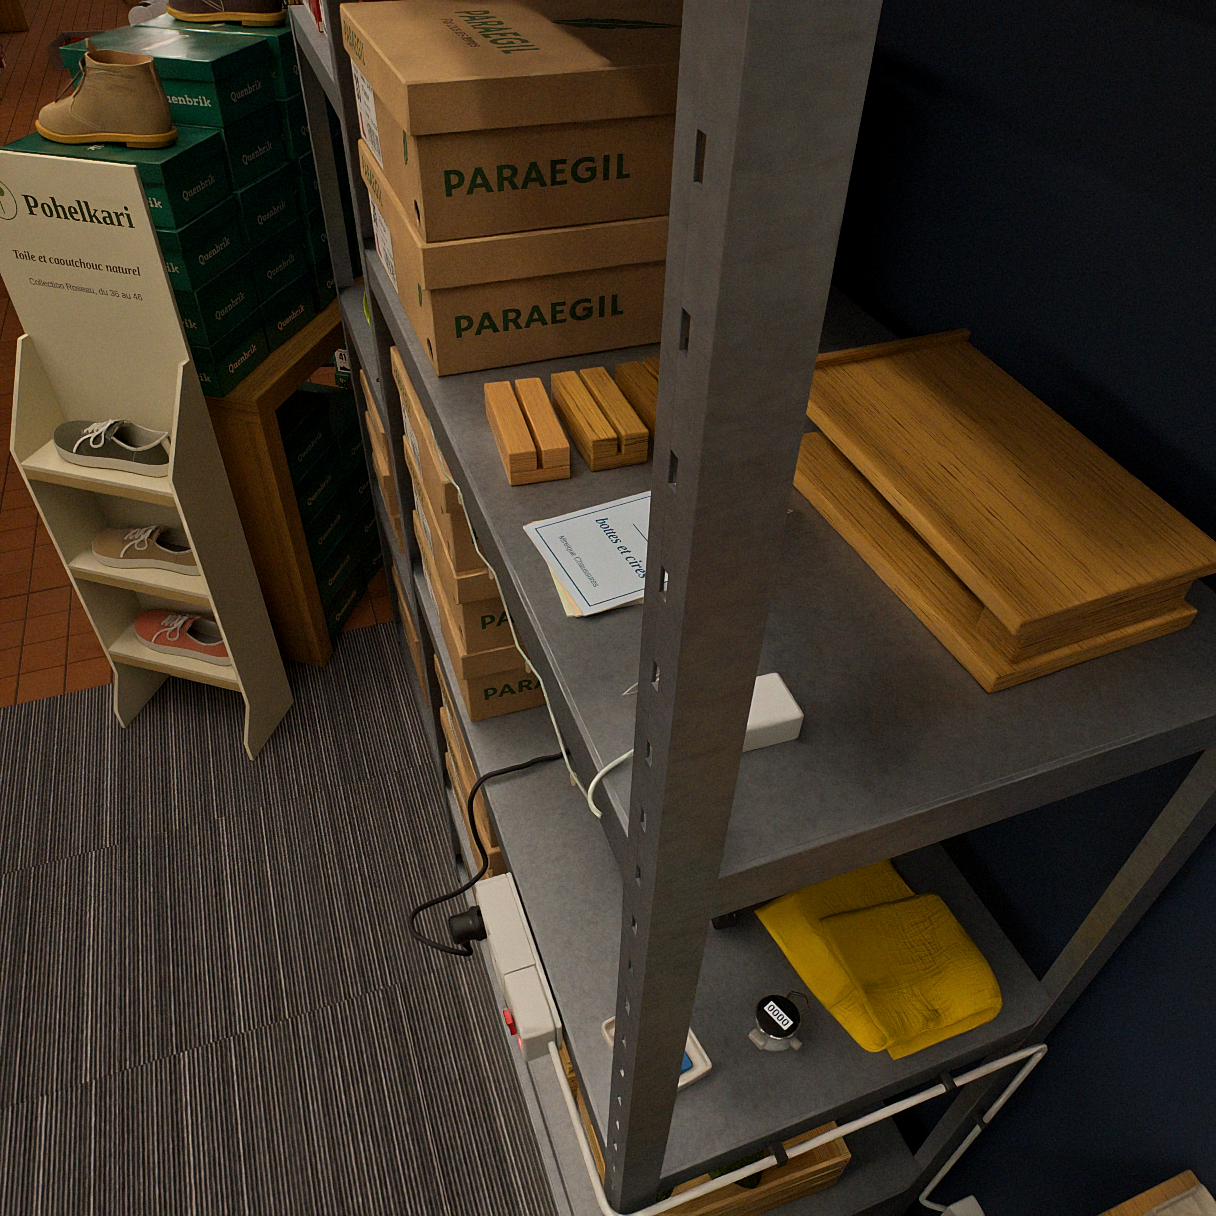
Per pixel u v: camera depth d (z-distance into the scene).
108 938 1.843
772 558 0.336
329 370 3.513
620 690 0.579
